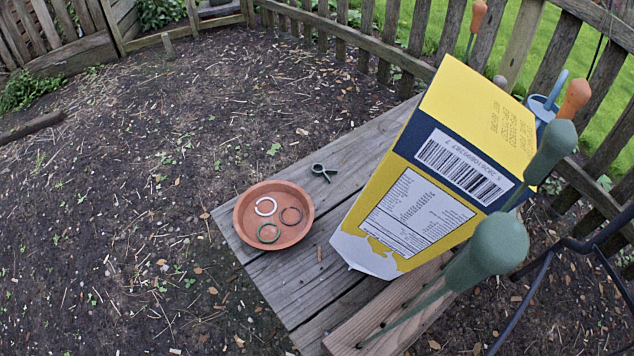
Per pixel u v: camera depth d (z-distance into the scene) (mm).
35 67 1635
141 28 2322
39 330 630
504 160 136
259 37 1844
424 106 147
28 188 1060
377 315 272
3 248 831
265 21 1932
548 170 91
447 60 184
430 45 1609
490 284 727
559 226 816
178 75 1588
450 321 676
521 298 677
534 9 596
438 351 625
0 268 765
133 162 1130
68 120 1401
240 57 1672
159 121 1296
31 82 1571
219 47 1799
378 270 308
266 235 390
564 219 831
